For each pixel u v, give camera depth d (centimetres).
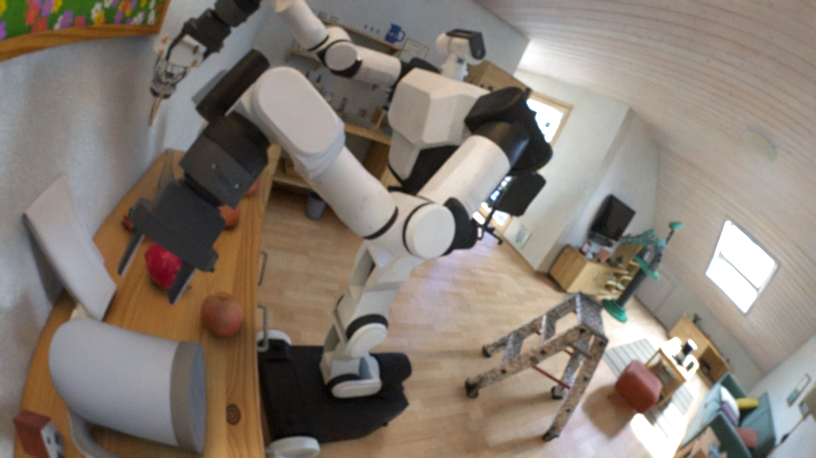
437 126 61.4
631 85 222.2
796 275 142.0
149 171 74.5
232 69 28.0
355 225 40.8
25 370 14.4
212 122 27.5
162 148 85.8
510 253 401.4
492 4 229.3
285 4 53.4
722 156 185.9
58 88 20.2
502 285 312.6
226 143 27.1
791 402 77.2
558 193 367.4
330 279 211.4
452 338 210.8
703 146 208.9
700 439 120.2
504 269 349.2
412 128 66.7
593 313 154.6
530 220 401.6
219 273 59.5
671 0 77.4
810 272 115.4
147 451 23.0
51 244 23.2
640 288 503.6
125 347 23.4
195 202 27.1
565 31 204.0
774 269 185.3
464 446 134.6
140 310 40.8
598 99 323.9
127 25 31.2
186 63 48.4
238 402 38.7
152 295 45.0
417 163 69.0
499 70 247.8
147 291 44.9
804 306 126.3
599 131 321.1
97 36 23.5
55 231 24.7
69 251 27.7
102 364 19.8
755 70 63.0
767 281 202.1
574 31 193.1
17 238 16.7
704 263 340.0
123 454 19.9
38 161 20.2
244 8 46.8
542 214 385.3
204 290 53.6
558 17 184.7
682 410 218.9
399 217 42.9
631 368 201.8
